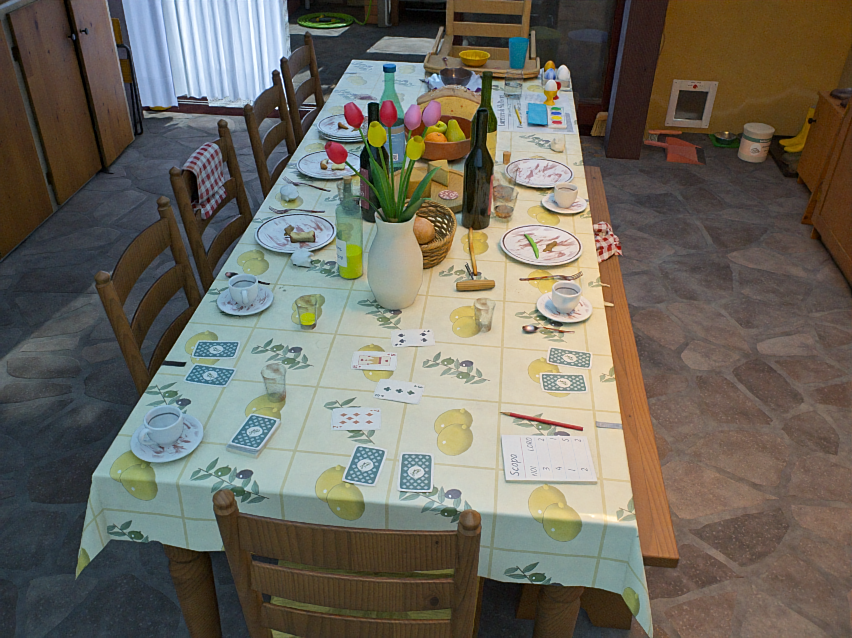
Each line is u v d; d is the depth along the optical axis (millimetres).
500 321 1647
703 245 3505
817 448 2439
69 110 3672
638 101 4110
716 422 2533
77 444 2396
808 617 1943
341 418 1386
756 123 4298
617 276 2402
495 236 1954
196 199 2112
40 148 3497
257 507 1267
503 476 1279
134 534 1332
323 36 6231
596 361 1538
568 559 1250
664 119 4615
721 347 2873
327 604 1150
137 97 4343
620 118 4171
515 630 1897
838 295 3179
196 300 1906
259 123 2438
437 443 1340
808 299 3151
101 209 3691
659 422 2527
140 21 4449
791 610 1958
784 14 4226
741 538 2142
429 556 1061
